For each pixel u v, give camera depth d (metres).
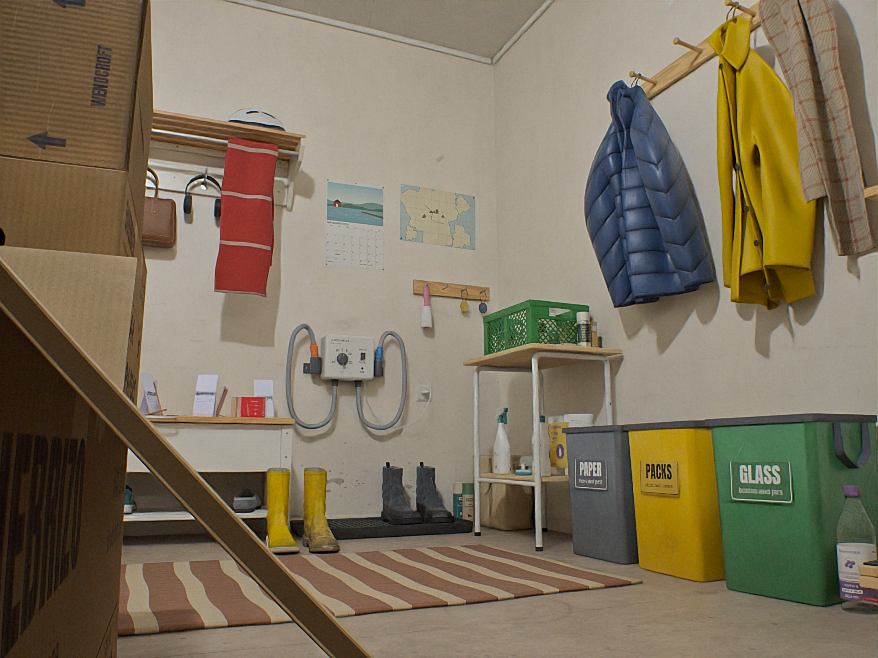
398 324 3.268
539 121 3.257
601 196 2.420
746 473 1.595
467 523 2.824
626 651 1.140
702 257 2.099
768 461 1.547
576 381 2.830
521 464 2.581
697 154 2.270
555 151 3.106
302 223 3.155
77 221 0.717
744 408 2.017
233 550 0.082
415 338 3.292
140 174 1.001
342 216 3.240
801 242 1.761
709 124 2.226
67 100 0.791
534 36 3.357
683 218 2.092
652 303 2.431
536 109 3.291
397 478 2.951
